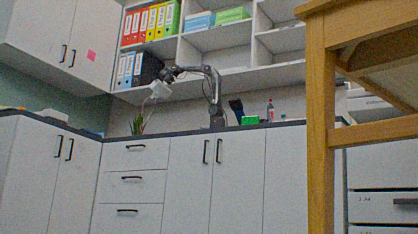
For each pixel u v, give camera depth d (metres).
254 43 2.990
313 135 0.931
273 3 3.073
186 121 3.468
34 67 3.116
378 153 1.955
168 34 3.409
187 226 2.444
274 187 2.263
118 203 2.898
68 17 3.230
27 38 2.909
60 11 3.172
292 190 2.211
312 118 0.944
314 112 0.944
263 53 3.104
